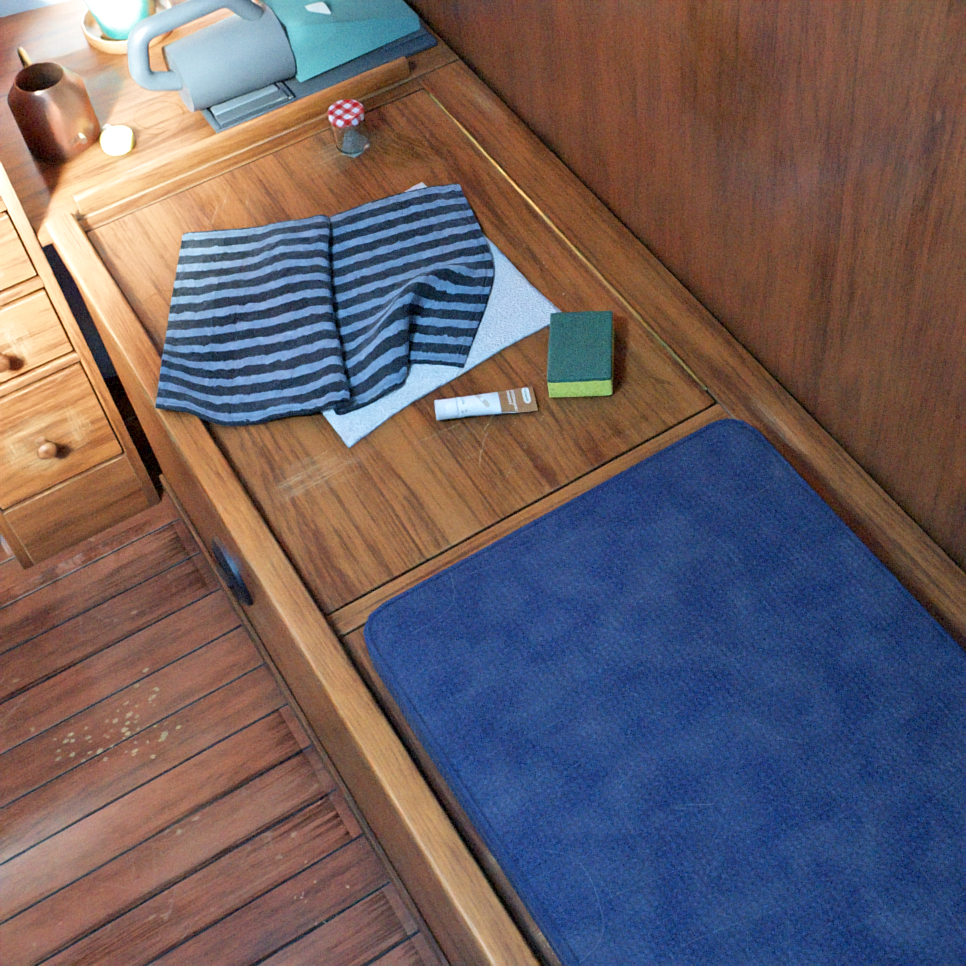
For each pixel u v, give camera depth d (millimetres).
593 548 1398
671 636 1329
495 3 1784
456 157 1835
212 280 1707
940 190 1178
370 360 1599
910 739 1258
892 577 1369
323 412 1576
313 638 1380
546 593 1367
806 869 1188
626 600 1357
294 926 1789
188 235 1758
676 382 1589
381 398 1583
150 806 1895
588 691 1297
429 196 1777
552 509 1490
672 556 1386
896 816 1213
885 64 1164
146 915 1805
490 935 1197
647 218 1692
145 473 2144
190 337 1654
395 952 1764
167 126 1895
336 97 1893
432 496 1506
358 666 1384
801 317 1480
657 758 1253
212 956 1770
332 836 1860
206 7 1797
